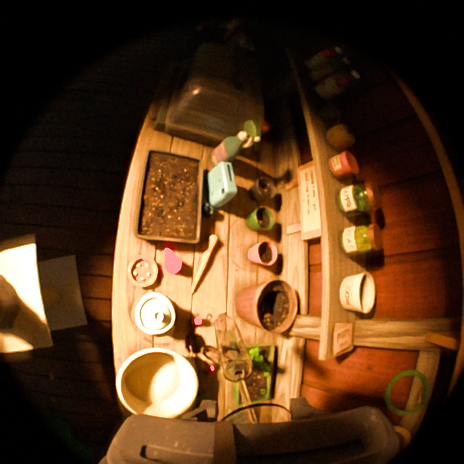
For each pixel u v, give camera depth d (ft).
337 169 1.755
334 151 1.924
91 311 4.019
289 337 2.685
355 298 1.513
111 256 4.377
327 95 1.868
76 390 3.482
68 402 3.282
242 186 2.822
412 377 1.375
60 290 3.640
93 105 4.043
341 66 1.588
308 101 1.859
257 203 2.953
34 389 2.829
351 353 2.052
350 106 2.108
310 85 1.999
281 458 0.316
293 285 2.733
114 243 4.432
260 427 0.427
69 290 3.758
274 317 2.370
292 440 0.364
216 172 2.297
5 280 1.397
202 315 2.384
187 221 2.232
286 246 2.899
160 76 5.137
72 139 3.817
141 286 2.019
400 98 1.443
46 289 2.807
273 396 2.753
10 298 1.338
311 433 0.375
